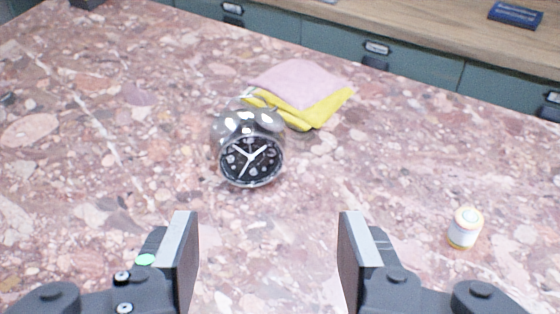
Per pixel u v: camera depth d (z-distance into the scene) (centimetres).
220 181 80.8
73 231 74.4
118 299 10.9
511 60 106.4
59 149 86.6
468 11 118.6
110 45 108.9
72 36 111.6
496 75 112.6
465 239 68.7
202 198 78.4
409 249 71.3
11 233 74.3
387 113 91.8
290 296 66.4
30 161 84.7
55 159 84.9
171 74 101.2
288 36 134.9
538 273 68.3
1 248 72.5
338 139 87.2
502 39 110.1
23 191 80.0
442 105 93.2
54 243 72.9
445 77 119.5
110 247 72.3
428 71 120.7
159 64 103.7
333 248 71.6
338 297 66.2
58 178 81.8
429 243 71.9
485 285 11.3
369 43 123.6
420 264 69.5
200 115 92.2
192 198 78.5
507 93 114.3
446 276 68.2
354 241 13.8
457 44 110.1
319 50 132.9
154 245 14.2
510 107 116.3
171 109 93.6
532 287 66.8
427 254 70.6
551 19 115.6
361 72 100.7
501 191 78.5
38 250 72.1
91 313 11.2
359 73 100.4
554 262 69.4
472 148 85.2
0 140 88.4
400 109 92.5
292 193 78.8
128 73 101.7
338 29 125.4
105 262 70.5
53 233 74.2
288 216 75.7
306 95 91.4
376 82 98.3
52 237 73.7
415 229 73.7
